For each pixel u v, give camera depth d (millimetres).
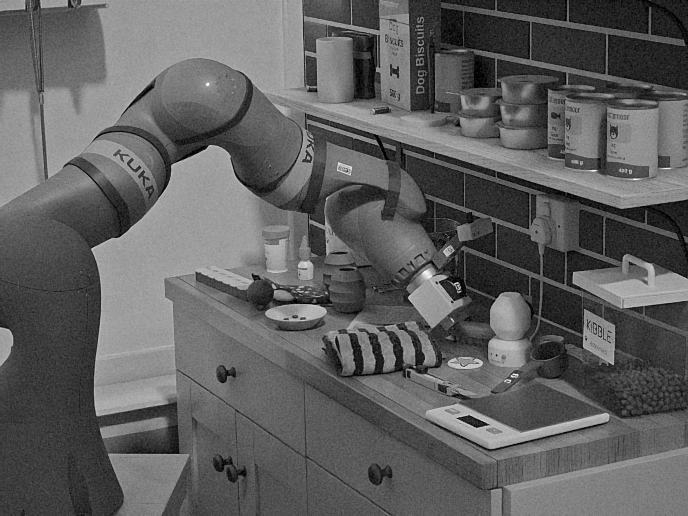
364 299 3194
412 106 3191
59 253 2518
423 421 2607
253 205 3891
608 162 2557
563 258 3035
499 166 2724
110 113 3698
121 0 3658
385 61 3276
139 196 2675
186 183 3808
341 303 3180
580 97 2632
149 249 3800
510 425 2521
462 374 2825
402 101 3219
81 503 2612
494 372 2831
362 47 3329
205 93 2744
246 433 3229
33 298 2504
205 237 3855
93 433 2631
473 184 3271
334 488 2914
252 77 3828
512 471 2457
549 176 2601
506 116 2805
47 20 3596
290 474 3071
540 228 2977
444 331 3065
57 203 2636
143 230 3785
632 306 2543
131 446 3732
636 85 2732
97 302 2565
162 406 3726
